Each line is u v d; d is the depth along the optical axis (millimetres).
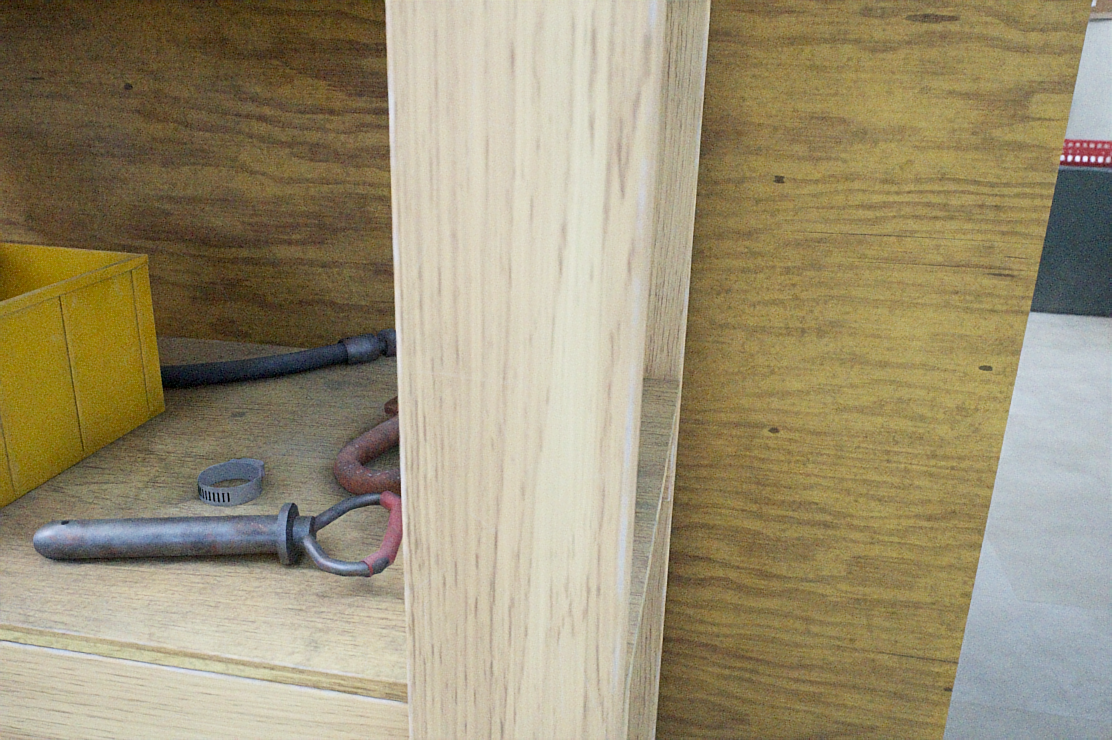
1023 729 1339
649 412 771
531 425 351
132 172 923
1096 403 2534
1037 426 2376
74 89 906
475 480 363
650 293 822
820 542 912
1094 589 1681
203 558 549
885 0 749
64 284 629
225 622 491
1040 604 1633
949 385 839
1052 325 3207
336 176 884
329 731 469
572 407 345
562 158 317
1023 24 736
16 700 504
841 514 898
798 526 911
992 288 805
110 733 499
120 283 685
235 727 480
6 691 503
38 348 614
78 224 953
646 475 663
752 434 889
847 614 931
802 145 796
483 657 390
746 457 898
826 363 853
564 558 367
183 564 542
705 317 861
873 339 838
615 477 351
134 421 717
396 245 338
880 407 857
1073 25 730
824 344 848
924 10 746
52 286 620
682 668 988
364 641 479
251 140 889
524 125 315
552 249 327
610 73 305
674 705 1005
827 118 786
